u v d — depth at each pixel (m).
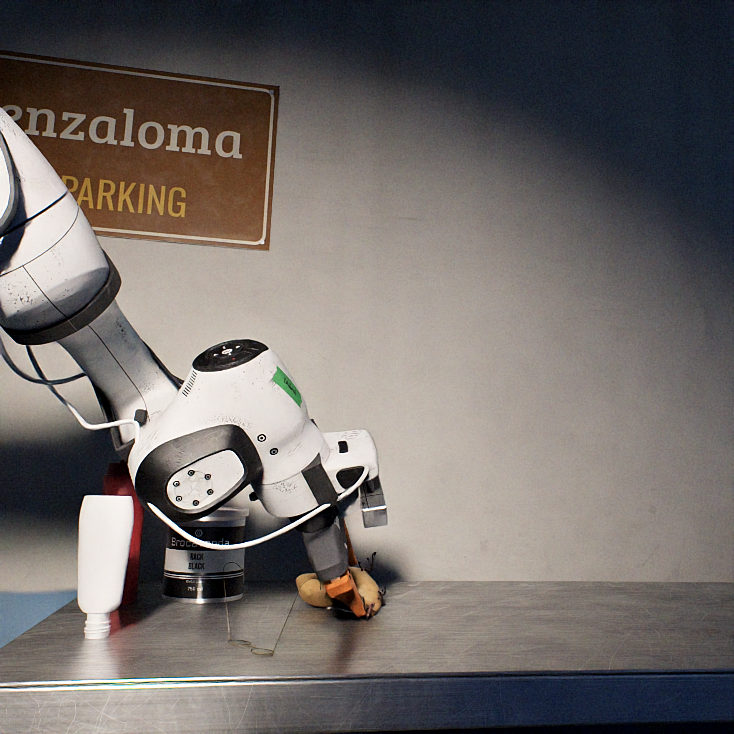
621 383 1.268
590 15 1.373
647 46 1.382
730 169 1.371
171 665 0.597
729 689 0.631
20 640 0.679
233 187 1.205
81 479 1.100
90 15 1.215
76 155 1.171
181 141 1.203
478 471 1.202
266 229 1.203
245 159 1.216
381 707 0.582
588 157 1.326
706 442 1.277
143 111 1.200
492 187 1.286
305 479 0.692
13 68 1.176
